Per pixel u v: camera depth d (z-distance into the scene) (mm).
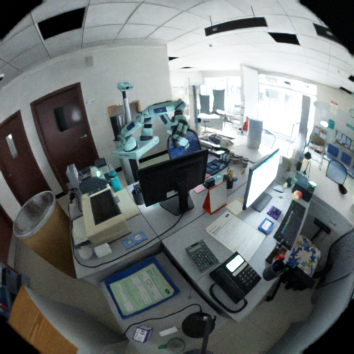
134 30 1226
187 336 318
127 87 1176
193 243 677
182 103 731
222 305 377
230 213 807
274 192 900
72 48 1105
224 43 1845
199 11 752
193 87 1765
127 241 706
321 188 777
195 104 1934
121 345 413
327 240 608
